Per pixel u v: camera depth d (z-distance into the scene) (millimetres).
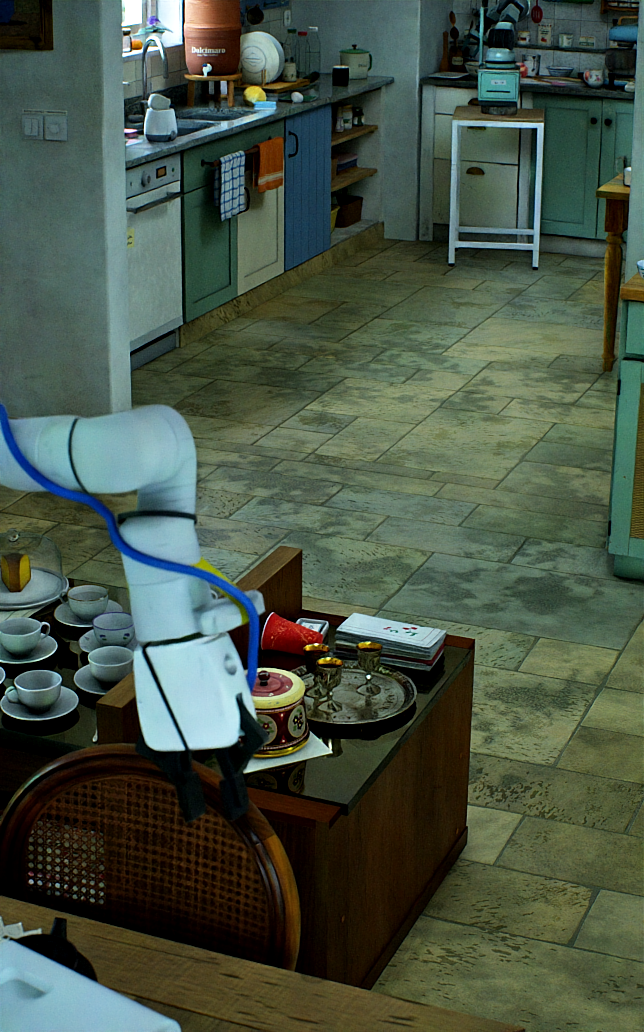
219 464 6172
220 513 5726
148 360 7347
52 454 1600
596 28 9393
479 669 4661
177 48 8265
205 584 1595
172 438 1575
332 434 6486
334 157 9162
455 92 9271
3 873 2341
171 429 1577
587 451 6326
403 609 5022
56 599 3803
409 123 9424
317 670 3368
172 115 7173
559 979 3369
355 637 3548
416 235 9650
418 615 4986
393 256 9273
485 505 5806
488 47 9593
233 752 1620
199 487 5958
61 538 5515
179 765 1627
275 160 7966
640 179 5245
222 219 7547
